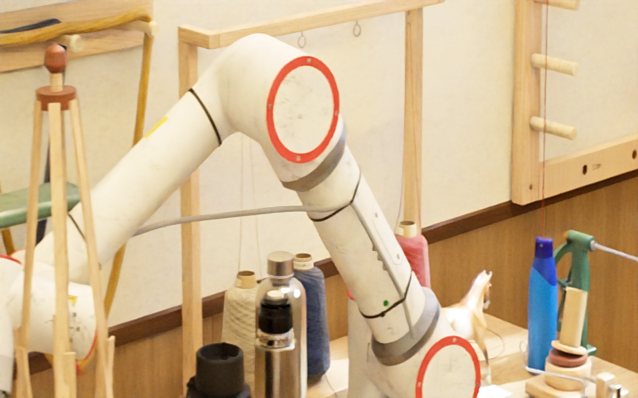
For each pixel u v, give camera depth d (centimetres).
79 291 237.3
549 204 368.0
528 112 353.9
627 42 379.4
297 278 302.4
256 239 314.4
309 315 302.7
